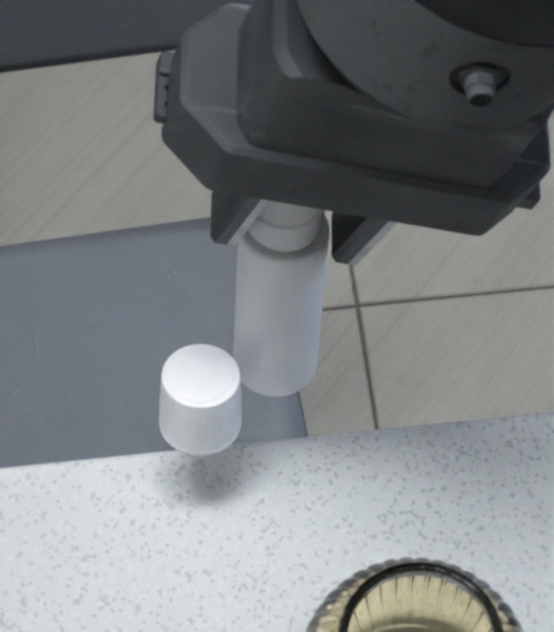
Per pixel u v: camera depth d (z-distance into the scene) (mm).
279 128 535
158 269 1089
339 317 1637
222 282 1085
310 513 719
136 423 1037
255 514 719
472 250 1673
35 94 1763
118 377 1052
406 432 737
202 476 727
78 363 1057
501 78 482
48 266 1090
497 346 1622
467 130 534
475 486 725
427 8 461
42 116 1749
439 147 543
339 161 550
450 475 728
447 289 1651
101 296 1080
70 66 1780
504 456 732
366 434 737
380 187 558
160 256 1094
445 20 461
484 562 709
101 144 1733
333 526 716
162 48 954
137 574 706
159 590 703
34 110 1753
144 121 1747
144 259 1093
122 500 722
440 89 484
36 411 1041
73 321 1071
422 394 1597
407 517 718
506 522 717
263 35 529
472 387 1600
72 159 1724
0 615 697
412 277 1658
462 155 547
